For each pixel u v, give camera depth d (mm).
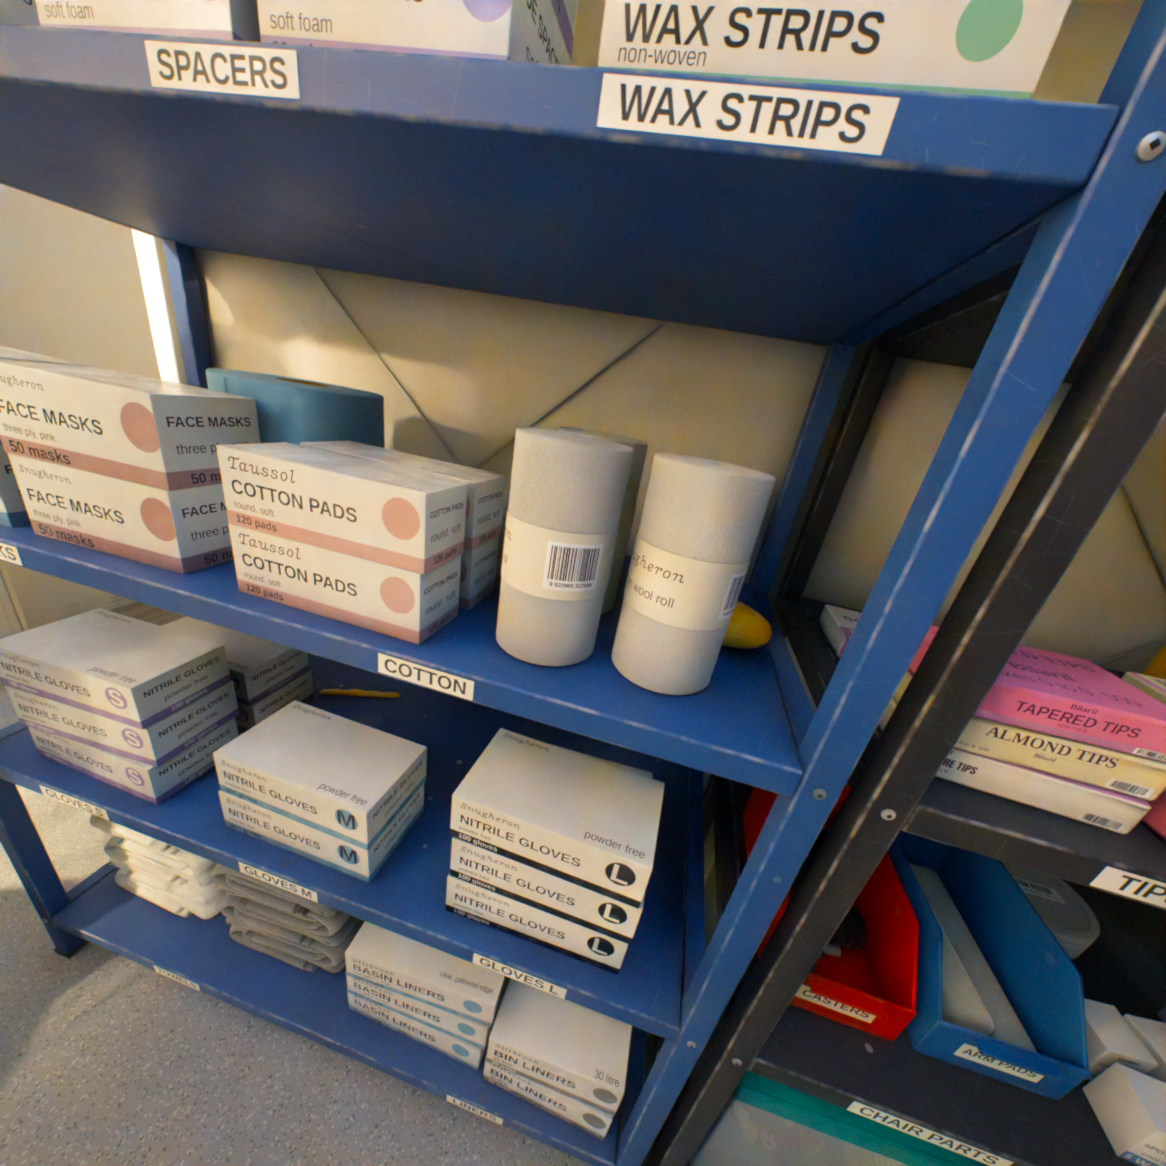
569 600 381
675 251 364
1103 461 230
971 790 351
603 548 377
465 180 307
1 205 1307
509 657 412
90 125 332
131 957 765
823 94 206
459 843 506
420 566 377
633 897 465
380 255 561
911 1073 486
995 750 335
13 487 469
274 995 741
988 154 201
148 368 1741
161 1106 691
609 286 506
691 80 214
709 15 219
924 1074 488
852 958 582
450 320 704
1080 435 230
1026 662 361
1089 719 312
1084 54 468
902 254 295
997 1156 441
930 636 378
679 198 276
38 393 405
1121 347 219
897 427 621
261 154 327
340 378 780
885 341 540
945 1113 461
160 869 794
